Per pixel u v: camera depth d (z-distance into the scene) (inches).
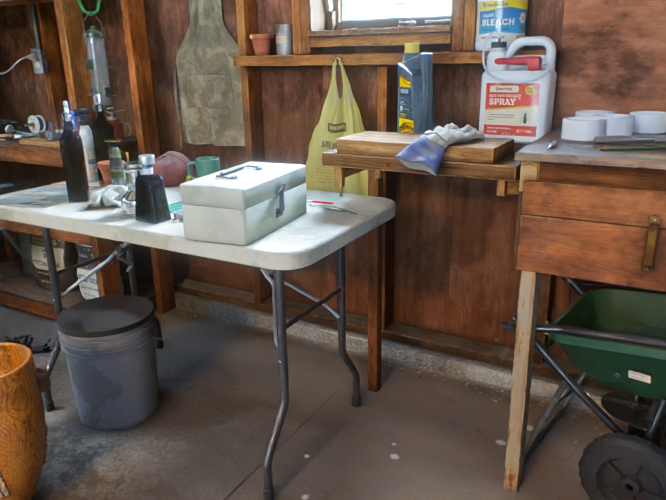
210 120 105.28
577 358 63.32
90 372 75.58
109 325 75.17
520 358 61.63
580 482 67.67
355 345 97.72
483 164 58.85
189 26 101.46
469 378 89.18
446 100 84.38
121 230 63.56
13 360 65.27
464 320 92.38
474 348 89.86
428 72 69.92
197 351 99.04
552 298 84.24
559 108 73.82
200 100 104.58
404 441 75.20
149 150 105.06
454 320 93.23
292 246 55.84
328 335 99.94
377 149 64.83
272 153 101.63
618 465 60.59
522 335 60.84
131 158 118.80
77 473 70.92
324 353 97.43
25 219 71.50
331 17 90.91
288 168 63.75
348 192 86.27
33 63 117.67
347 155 66.03
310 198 73.95
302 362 94.77
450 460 71.59
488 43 73.74
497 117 71.12
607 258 53.99
